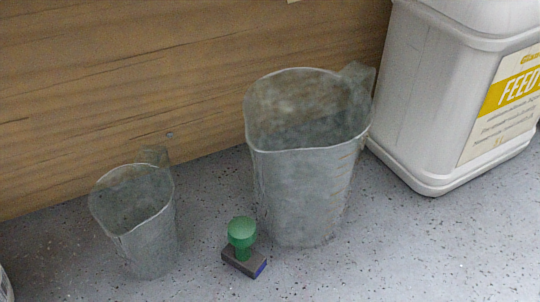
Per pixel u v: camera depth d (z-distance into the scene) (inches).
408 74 17.39
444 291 16.20
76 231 18.05
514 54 14.93
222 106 19.90
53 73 15.41
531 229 18.28
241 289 16.21
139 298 15.92
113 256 17.20
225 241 17.74
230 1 16.79
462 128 16.66
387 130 19.80
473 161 18.93
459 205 19.19
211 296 16.00
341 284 16.38
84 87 16.27
